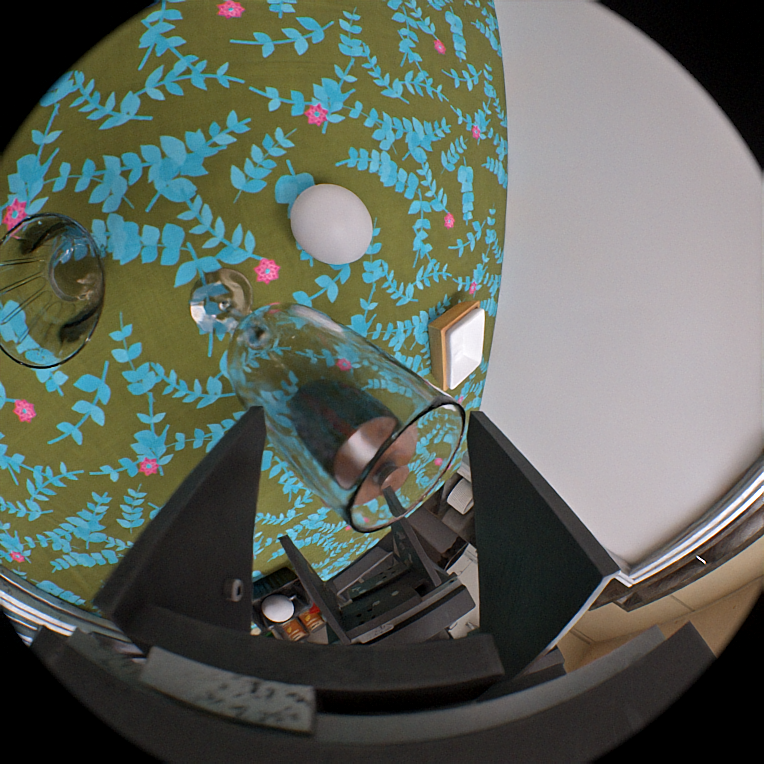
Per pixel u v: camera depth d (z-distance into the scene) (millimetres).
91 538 192
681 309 270
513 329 559
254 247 220
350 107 198
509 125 332
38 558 133
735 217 132
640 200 249
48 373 131
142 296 173
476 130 305
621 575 487
